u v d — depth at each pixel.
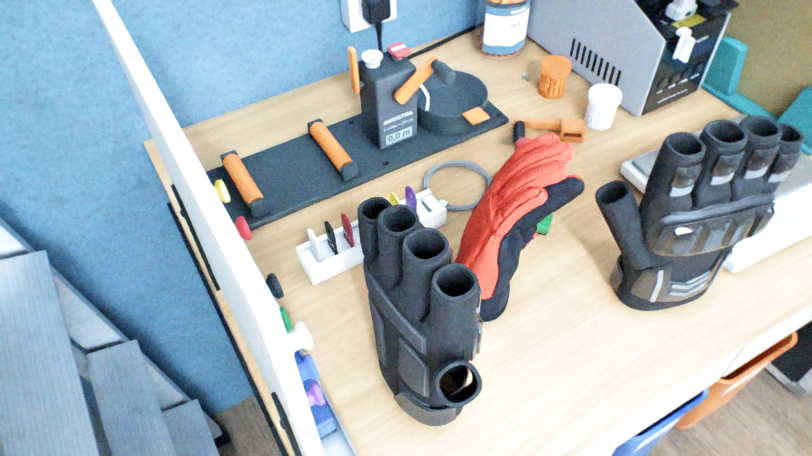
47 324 0.733
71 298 0.896
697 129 0.865
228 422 1.423
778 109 0.861
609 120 0.860
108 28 0.454
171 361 1.230
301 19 0.882
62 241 0.921
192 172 0.352
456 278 0.459
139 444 0.887
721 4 0.786
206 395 1.368
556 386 0.617
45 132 0.802
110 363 0.972
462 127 0.852
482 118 0.824
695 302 0.678
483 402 0.608
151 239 1.003
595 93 0.845
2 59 0.722
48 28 0.725
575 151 0.843
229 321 0.677
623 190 0.596
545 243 0.738
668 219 0.564
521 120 0.861
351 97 0.934
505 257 0.598
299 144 0.851
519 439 0.583
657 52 0.799
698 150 0.532
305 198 0.783
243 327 0.515
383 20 0.885
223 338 1.267
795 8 0.794
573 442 0.580
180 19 0.795
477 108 0.838
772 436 1.374
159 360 1.210
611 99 0.836
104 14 0.466
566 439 0.582
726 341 0.646
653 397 0.613
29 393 0.670
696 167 0.522
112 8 0.471
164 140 0.389
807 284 0.691
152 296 1.087
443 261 0.450
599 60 0.896
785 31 0.815
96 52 0.769
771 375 1.469
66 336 0.727
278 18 0.863
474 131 0.860
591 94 0.844
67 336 0.728
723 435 1.377
